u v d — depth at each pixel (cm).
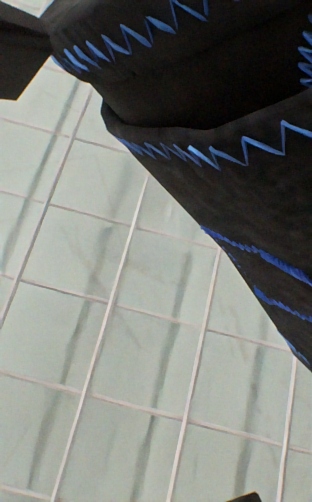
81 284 75.0
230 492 65.7
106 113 11.2
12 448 64.6
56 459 64.7
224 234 10.0
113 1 6.8
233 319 75.7
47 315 72.4
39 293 73.6
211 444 67.9
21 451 64.6
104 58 7.8
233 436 68.7
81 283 75.0
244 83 7.0
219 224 9.7
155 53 7.1
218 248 72.1
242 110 7.4
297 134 6.3
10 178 80.8
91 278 75.6
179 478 65.6
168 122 8.6
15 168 81.7
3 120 77.5
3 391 67.4
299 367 73.9
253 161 6.9
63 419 66.9
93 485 64.0
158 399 69.5
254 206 7.7
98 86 9.6
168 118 8.5
